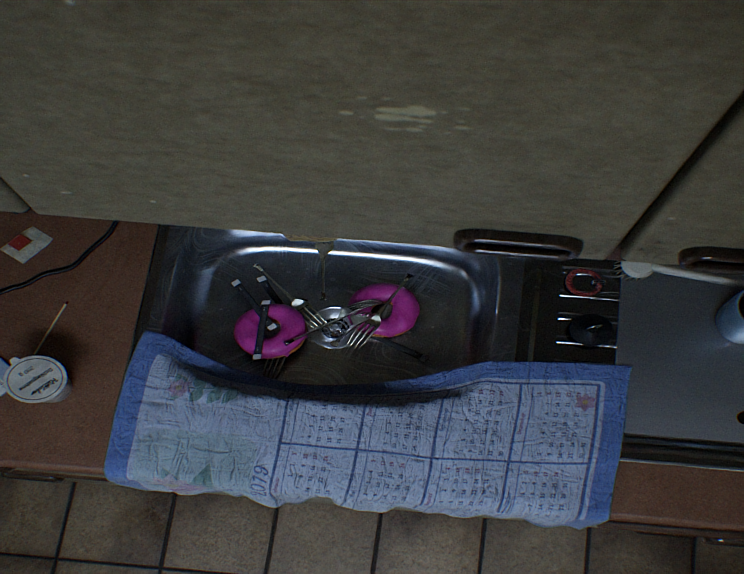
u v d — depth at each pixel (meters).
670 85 0.619
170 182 0.868
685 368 1.447
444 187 0.822
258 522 2.255
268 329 1.623
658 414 1.426
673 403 1.431
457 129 0.709
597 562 2.226
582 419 1.424
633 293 1.483
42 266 1.501
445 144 0.737
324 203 0.886
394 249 1.645
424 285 1.644
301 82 0.659
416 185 0.823
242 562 2.228
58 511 2.264
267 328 1.624
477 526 2.251
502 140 0.721
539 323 1.475
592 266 1.502
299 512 2.262
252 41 0.610
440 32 0.580
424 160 0.770
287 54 0.623
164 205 0.930
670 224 0.861
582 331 1.452
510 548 2.236
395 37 0.591
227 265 1.653
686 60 0.587
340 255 1.659
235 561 2.229
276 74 0.651
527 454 1.401
